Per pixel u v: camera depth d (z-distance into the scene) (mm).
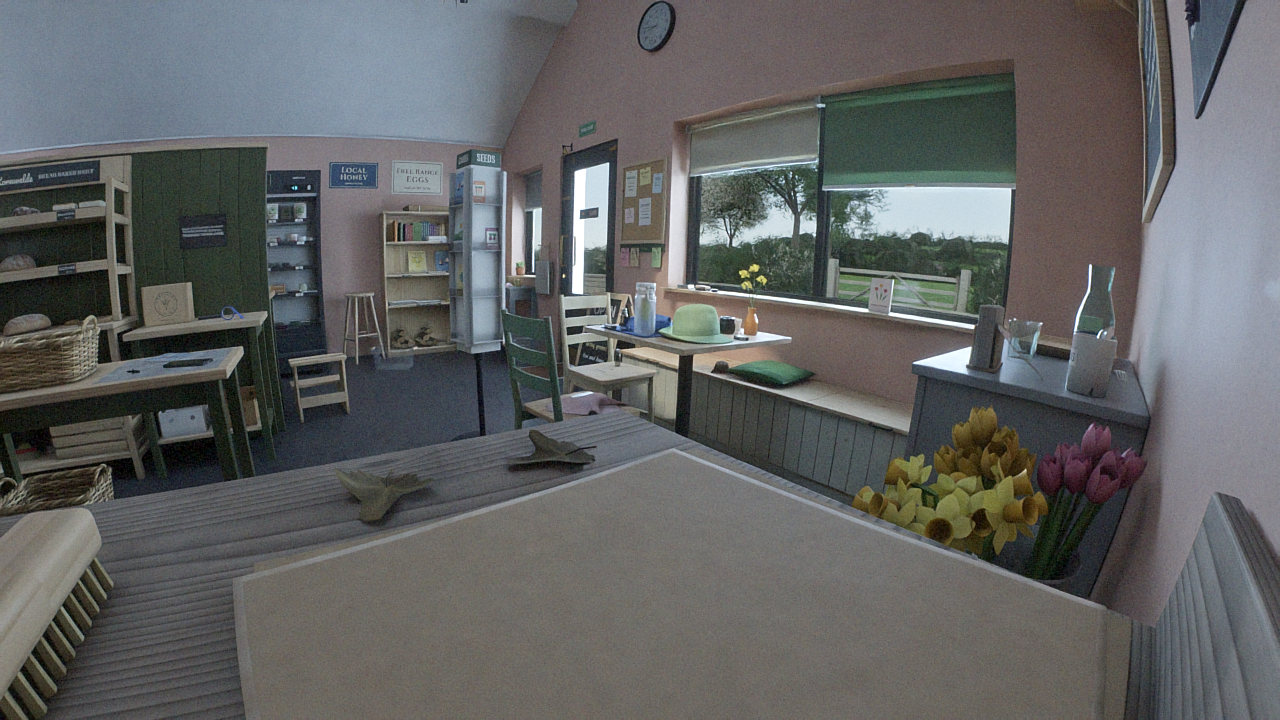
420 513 323
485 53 4294
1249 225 182
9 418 682
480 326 2540
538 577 246
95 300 1822
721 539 289
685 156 3421
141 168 1854
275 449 2451
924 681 168
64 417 790
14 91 1918
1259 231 164
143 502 275
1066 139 1445
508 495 361
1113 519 573
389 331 5315
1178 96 430
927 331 2114
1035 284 1674
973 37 1636
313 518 299
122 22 2154
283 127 4005
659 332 2179
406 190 5072
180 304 2017
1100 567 606
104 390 843
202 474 2027
